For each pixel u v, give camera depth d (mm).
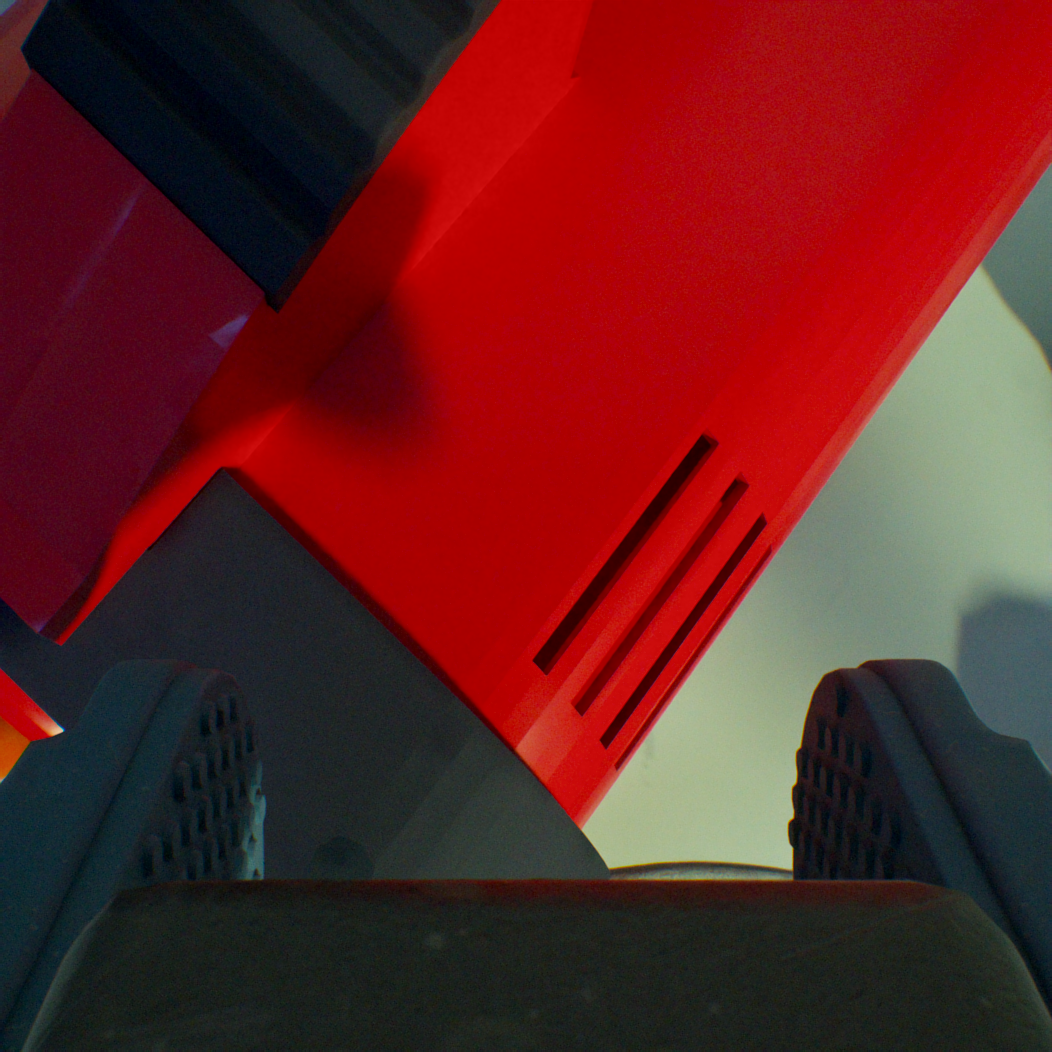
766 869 399
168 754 91
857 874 99
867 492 433
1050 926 74
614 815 395
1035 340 457
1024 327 457
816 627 419
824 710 110
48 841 81
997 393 449
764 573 420
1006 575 435
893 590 427
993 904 77
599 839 393
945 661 424
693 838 397
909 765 90
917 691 98
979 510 438
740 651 413
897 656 422
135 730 93
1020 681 427
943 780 88
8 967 71
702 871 394
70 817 83
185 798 93
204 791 100
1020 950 74
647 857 394
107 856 81
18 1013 69
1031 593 435
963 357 450
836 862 106
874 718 96
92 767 89
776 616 418
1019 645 430
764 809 403
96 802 85
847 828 101
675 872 393
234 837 109
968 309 455
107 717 95
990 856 80
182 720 95
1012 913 76
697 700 407
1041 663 430
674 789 400
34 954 73
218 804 103
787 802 405
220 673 106
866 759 96
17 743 348
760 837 401
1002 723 423
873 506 432
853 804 98
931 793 87
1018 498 442
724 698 409
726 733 407
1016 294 460
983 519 438
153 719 95
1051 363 456
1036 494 443
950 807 86
